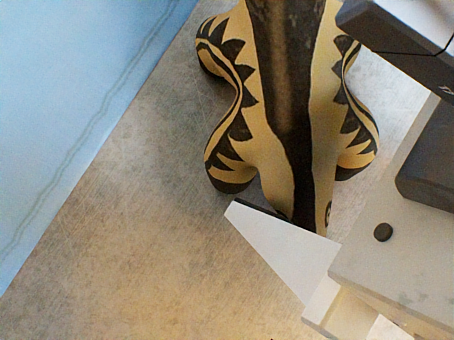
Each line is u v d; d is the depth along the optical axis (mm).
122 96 418
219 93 419
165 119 417
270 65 341
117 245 408
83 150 414
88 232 409
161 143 415
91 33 423
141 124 417
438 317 248
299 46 337
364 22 197
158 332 402
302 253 324
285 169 348
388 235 272
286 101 341
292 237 332
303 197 351
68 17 424
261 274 406
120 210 410
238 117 358
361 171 414
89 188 412
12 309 403
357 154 376
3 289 403
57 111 416
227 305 404
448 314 246
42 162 413
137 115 417
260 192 412
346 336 305
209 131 416
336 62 349
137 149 415
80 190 412
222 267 407
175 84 420
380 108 419
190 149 415
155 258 407
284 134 345
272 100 343
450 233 259
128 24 423
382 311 290
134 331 402
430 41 191
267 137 349
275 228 342
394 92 420
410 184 258
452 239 258
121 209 410
